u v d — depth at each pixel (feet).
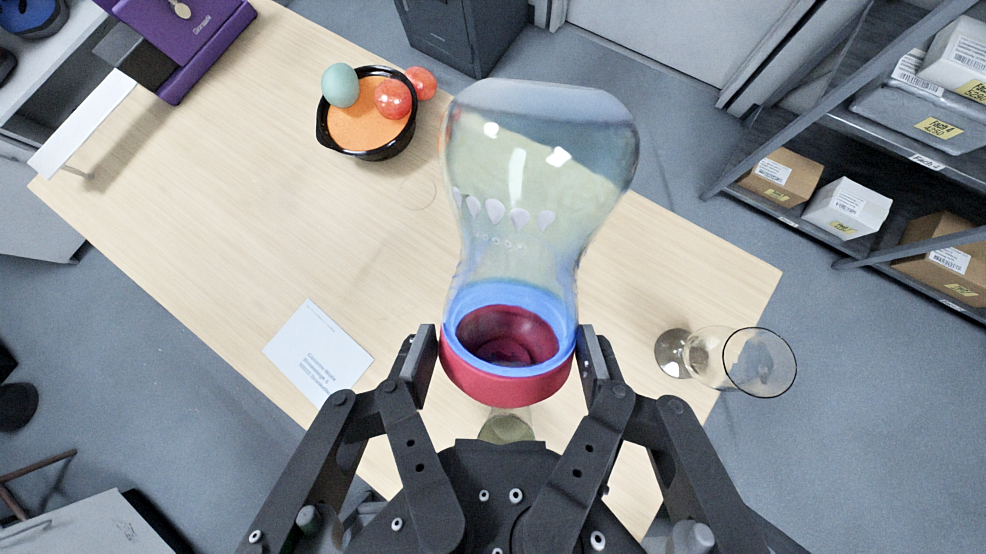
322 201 1.908
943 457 3.757
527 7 5.271
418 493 0.288
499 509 0.293
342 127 1.820
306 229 1.878
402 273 1.772
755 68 4.170
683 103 4.998
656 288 1.641
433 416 1.602
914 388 3.931
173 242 1.935
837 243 3.929
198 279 1.869
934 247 3.238
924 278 3.691
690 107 4.973
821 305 4.221
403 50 5.663
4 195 4.231
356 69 1.839
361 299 1.760
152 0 1.795
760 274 1.613
